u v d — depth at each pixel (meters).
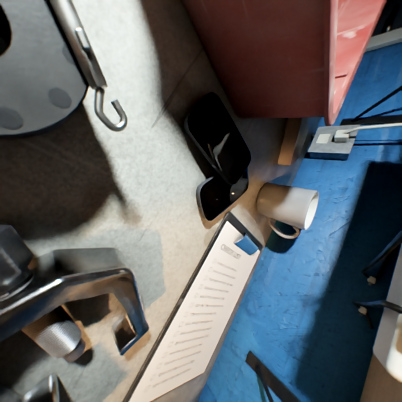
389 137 0.402
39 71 0.067
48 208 0.114
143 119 0.145
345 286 0.330
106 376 0.183
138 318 0.154
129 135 0.140
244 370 0.360
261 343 0.364
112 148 0.133
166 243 0.198
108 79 0.121
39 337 0.107
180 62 0.156
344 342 0.299
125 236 0.159
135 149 0.146
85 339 0.156
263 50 0.139
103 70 0.117
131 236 0.164
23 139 0.099
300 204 0.280
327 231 0.388
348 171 0.419
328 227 0.390
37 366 0.133
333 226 0.385
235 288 0.365
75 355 0.129
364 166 0.404
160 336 0.227
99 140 0.126
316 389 0.293
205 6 0.134
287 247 0.420
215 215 0.231
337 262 0.353
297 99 0.160
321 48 0.118
